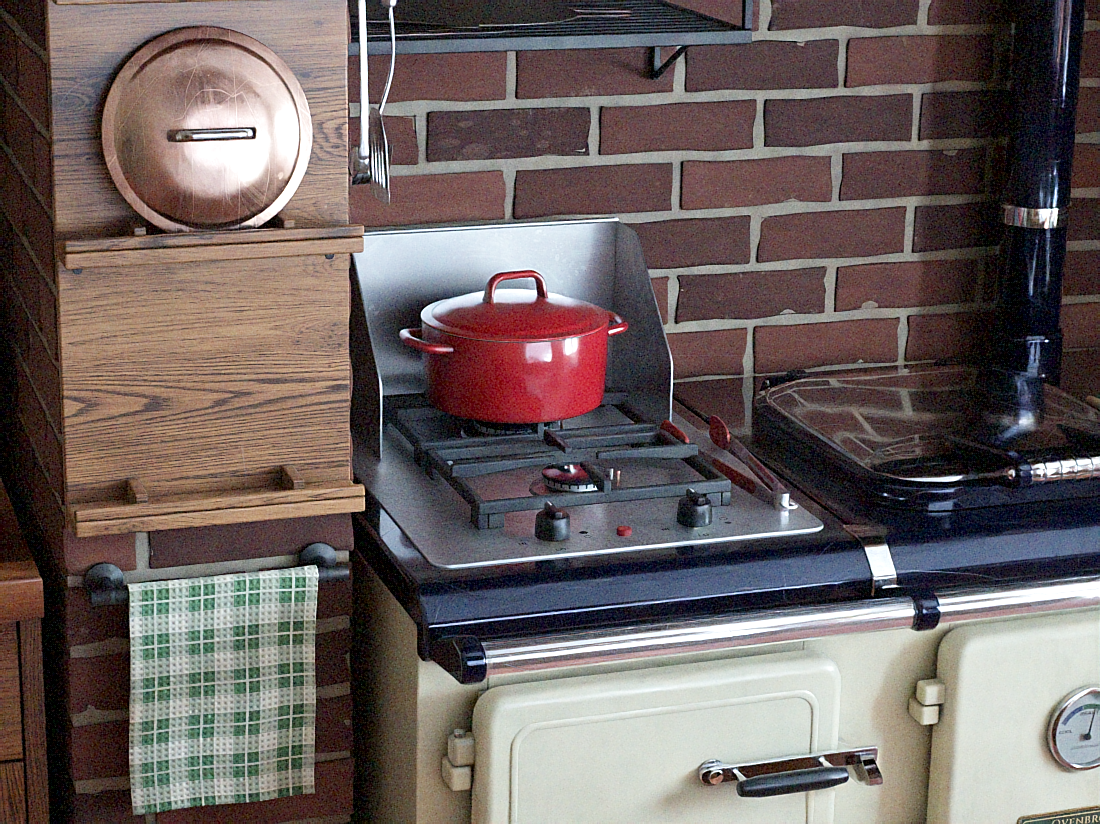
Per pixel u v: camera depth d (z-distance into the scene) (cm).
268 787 250.2
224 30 230.1
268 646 245.7
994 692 261.7
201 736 246.2
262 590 243.9
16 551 248.8
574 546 252.5
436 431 290.3
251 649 245.2
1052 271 316.1
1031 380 299.7
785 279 317.6
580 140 302.9
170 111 227.7
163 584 240.9
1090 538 264.0
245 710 246.6
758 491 267.8
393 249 293.6
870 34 312.1
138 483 238.9
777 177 313.1
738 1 304.5
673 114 305.8
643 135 305.2
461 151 298.0
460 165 298.8
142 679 242.2
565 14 274.5
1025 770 266.0
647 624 247.6
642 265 294.7
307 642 247.2
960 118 319.3
